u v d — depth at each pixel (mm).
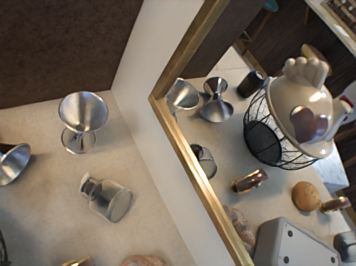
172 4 244
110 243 303
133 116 379
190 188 300
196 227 311
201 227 301
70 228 290
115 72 389
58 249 271
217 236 279
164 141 322
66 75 335
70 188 316
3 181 268
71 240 283
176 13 242
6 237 250
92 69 354
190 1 222
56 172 318
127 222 327
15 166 289
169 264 321
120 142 386
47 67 301
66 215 296
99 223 310
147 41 298
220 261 286
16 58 260
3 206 265
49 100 365
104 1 255
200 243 313
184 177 305
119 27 304
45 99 357
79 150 343
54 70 313
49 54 283
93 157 354
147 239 327
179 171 311
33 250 257
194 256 334
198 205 295
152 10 274
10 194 276
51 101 366
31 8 216
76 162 338
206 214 286
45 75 312
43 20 236
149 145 359
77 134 328
